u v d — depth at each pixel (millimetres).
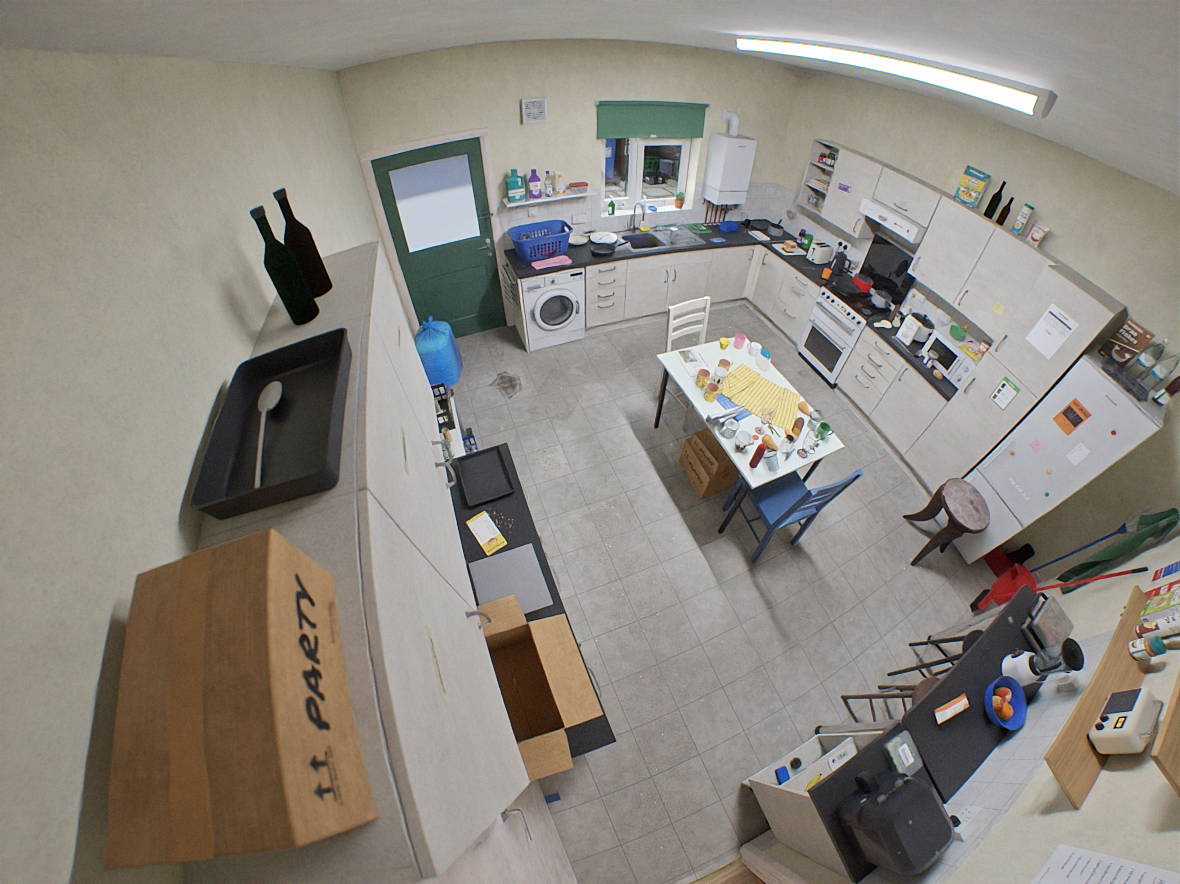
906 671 1865
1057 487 1605
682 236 3828
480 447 3267
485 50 2203
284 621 307
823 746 1674
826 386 3708
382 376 819
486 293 3937
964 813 762
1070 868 378
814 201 3352
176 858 144
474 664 813
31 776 128
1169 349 1065
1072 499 1819
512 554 1738
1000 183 1750
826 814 987
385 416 762
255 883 213
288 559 357
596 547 2714
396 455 769
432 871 254
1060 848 436
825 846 985
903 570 2461
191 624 270
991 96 636
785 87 3009
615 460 3171
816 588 2448
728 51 2632
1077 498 1779
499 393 3657
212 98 585
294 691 273
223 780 191
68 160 252
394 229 3066
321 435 601
